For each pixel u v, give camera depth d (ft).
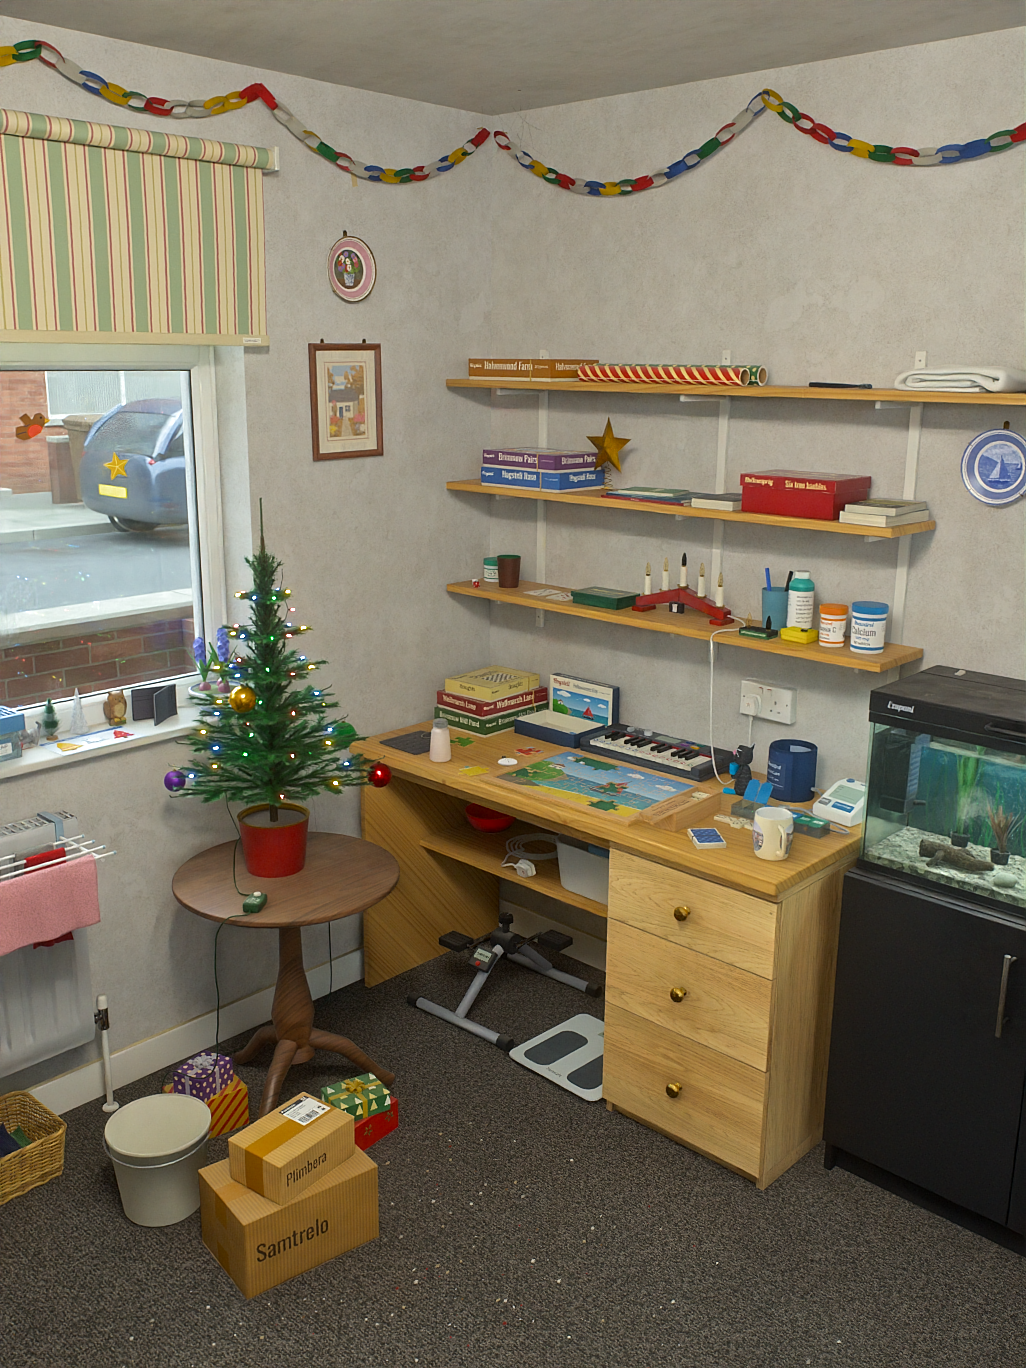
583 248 10.789
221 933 10.645
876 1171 8.979
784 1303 7.872
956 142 8.477
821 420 9.532
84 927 9.248
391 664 11.528
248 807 9.609
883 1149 8.730
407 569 11.462
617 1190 8.925
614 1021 9.563
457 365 11.463
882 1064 8.613
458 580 11.971
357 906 8.902
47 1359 7.382
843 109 8.979
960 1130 8.288
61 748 9.277
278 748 9.246
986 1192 8.237
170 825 10.071
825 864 8.700
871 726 9.701
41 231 8.235
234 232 9.280
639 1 7.573
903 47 8.608
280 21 8.103
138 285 8.815
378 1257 8.241
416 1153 9.318
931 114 8.558
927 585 9.181
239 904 8.904
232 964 10.793
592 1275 8.097
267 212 9.712
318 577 10.723
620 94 10.253
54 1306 7.792
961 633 9.067
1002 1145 8.097
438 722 10.519
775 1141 8.942
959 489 8.889
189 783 10.133
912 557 9.223
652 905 9.088
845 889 8.568
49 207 8.242
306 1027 9.691
